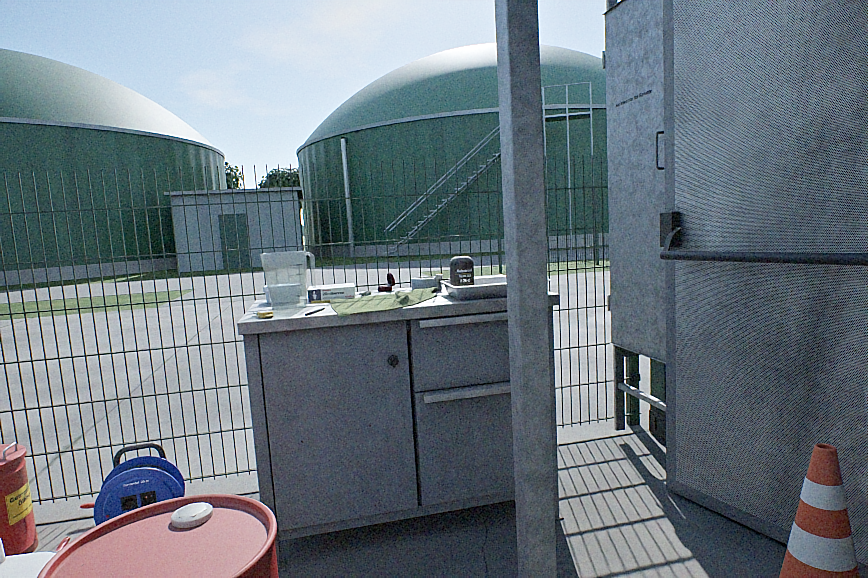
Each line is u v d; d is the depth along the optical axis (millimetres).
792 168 1638
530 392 1003
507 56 931
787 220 1667
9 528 1924
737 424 1887
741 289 1822
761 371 1791
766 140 1697
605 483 2303
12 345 6556
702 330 1970
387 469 1872
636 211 2392
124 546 1005
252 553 961
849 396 1566
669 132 2004
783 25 1615
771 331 1748
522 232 967
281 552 1934
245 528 1045
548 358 1004
